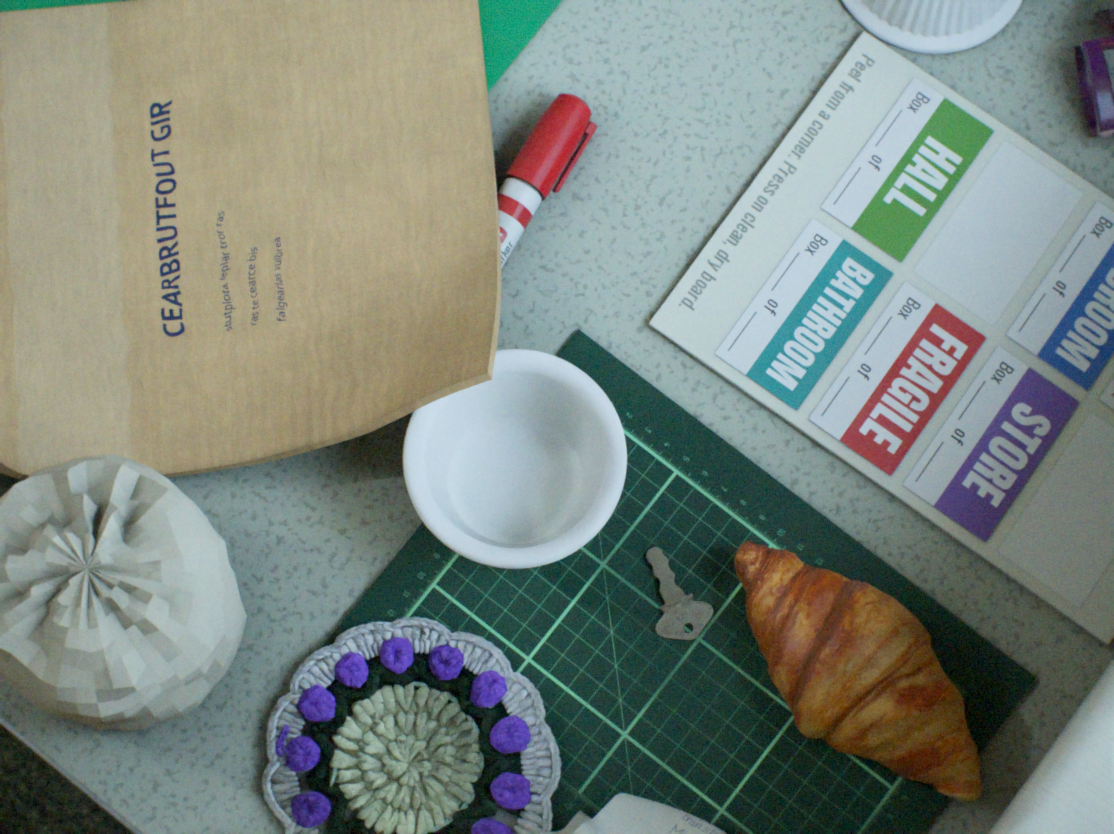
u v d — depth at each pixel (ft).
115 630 3.284
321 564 3.660
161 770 3.586
